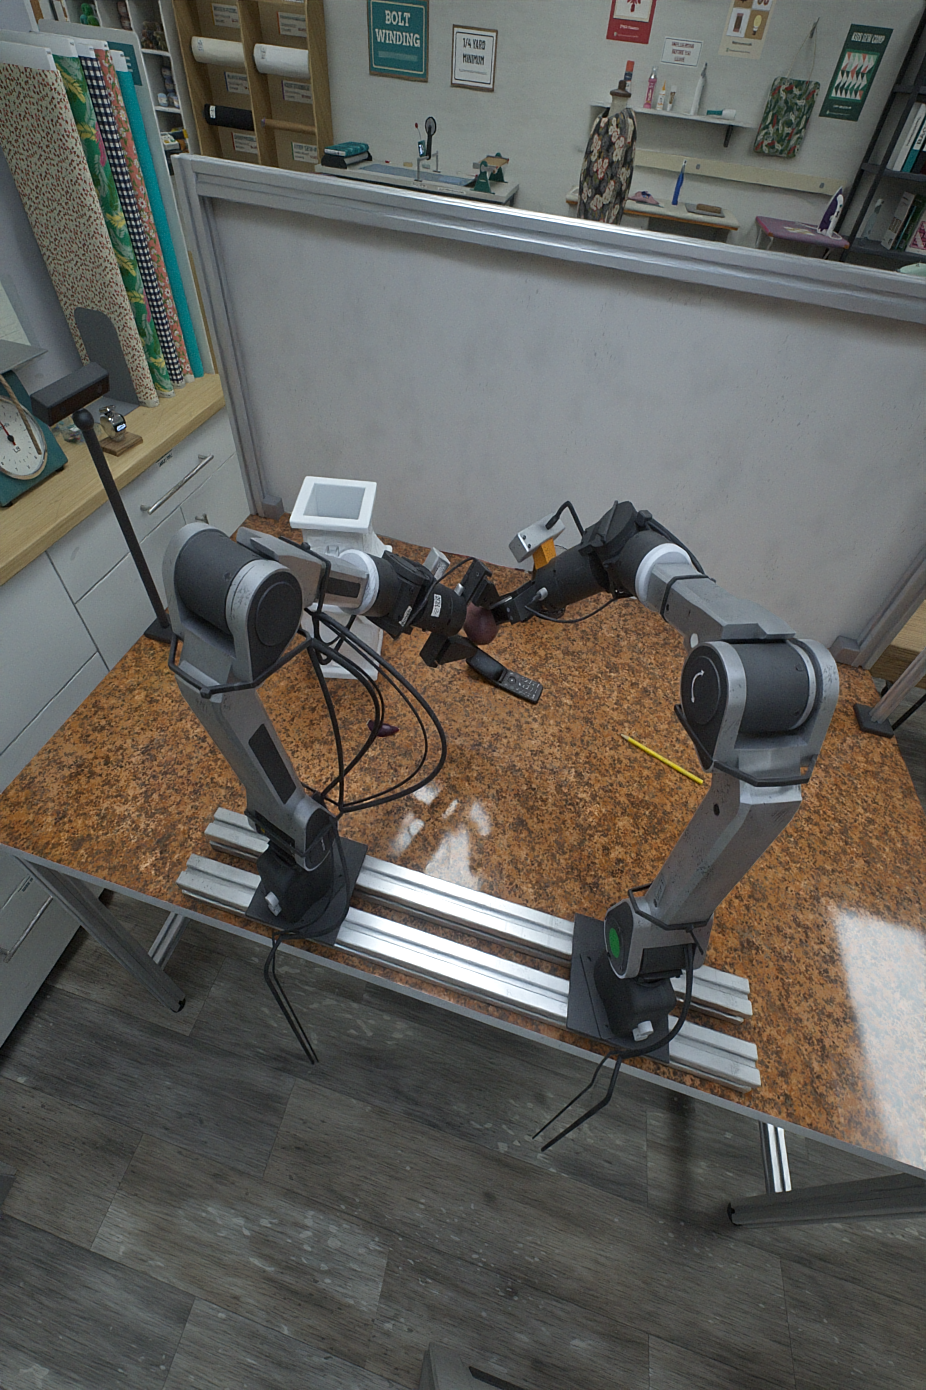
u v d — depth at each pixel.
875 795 0.921
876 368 0.838
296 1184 1.154
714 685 0.366
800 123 3.945
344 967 0.690
